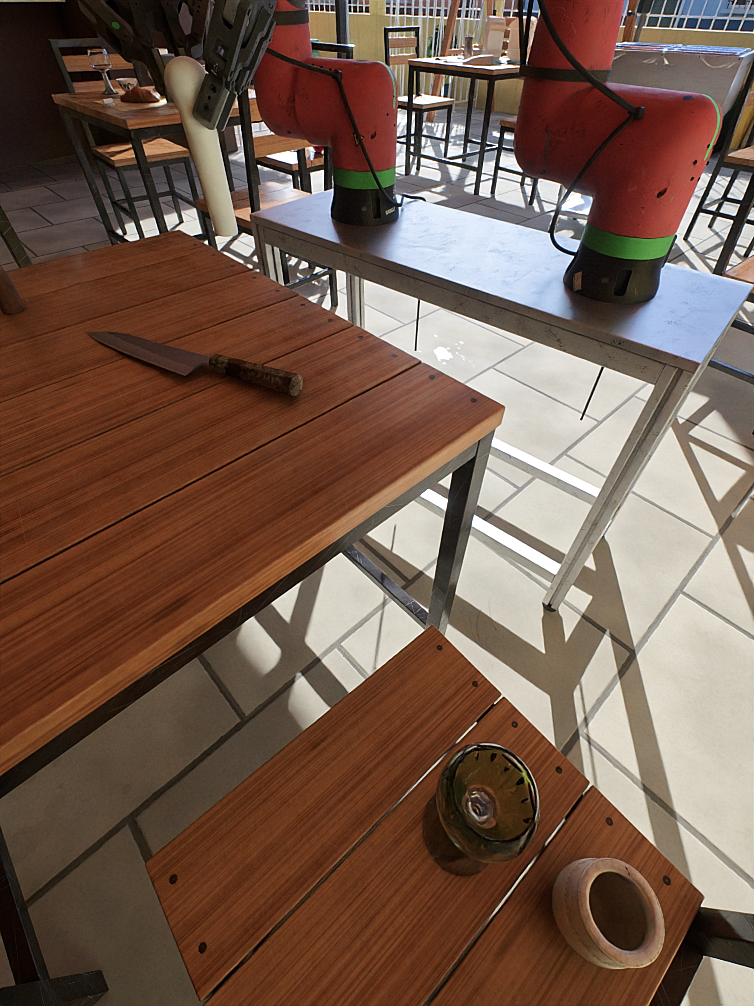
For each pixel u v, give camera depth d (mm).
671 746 953
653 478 1488
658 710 1001
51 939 748
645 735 967
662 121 605
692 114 593
